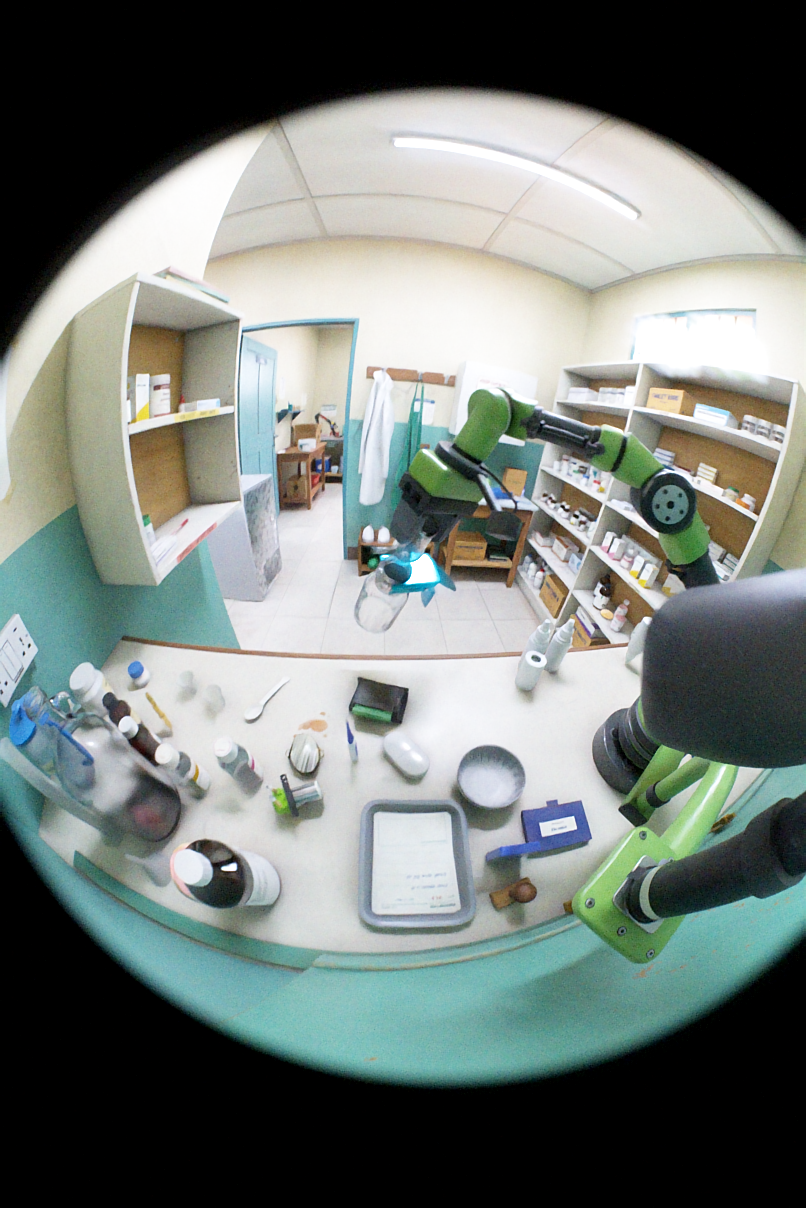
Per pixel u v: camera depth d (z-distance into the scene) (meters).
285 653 0.552
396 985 0.086
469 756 0.412
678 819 0.102
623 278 1.113
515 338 1.766
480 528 2.707
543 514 2.477
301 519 3.304
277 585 2.164
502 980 0.083
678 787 0.201
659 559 1.366
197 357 0.495
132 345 0.260
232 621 1.737
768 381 0.463
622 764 0.387
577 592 1.814
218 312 0.384
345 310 1.462
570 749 0.461
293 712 0.447
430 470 0.289
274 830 0.275
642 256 0.764
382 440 1.973
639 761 0.362
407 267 1.322
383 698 0.473
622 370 1.302
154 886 0.113
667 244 0.532
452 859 0.287
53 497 0.193
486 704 0.533
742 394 0.710
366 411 1.850
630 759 0.382
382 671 0.564
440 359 1.815
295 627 1.822
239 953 0.095
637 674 0.640
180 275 0.184
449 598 2.372
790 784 0.151
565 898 0.238
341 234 1.013
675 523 0.236
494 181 0.475
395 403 1.966
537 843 0.267
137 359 0.303
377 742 0.435
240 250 0.848
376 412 1.848
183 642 0.739
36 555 0.166
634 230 0.555
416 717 0.489
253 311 1.267
